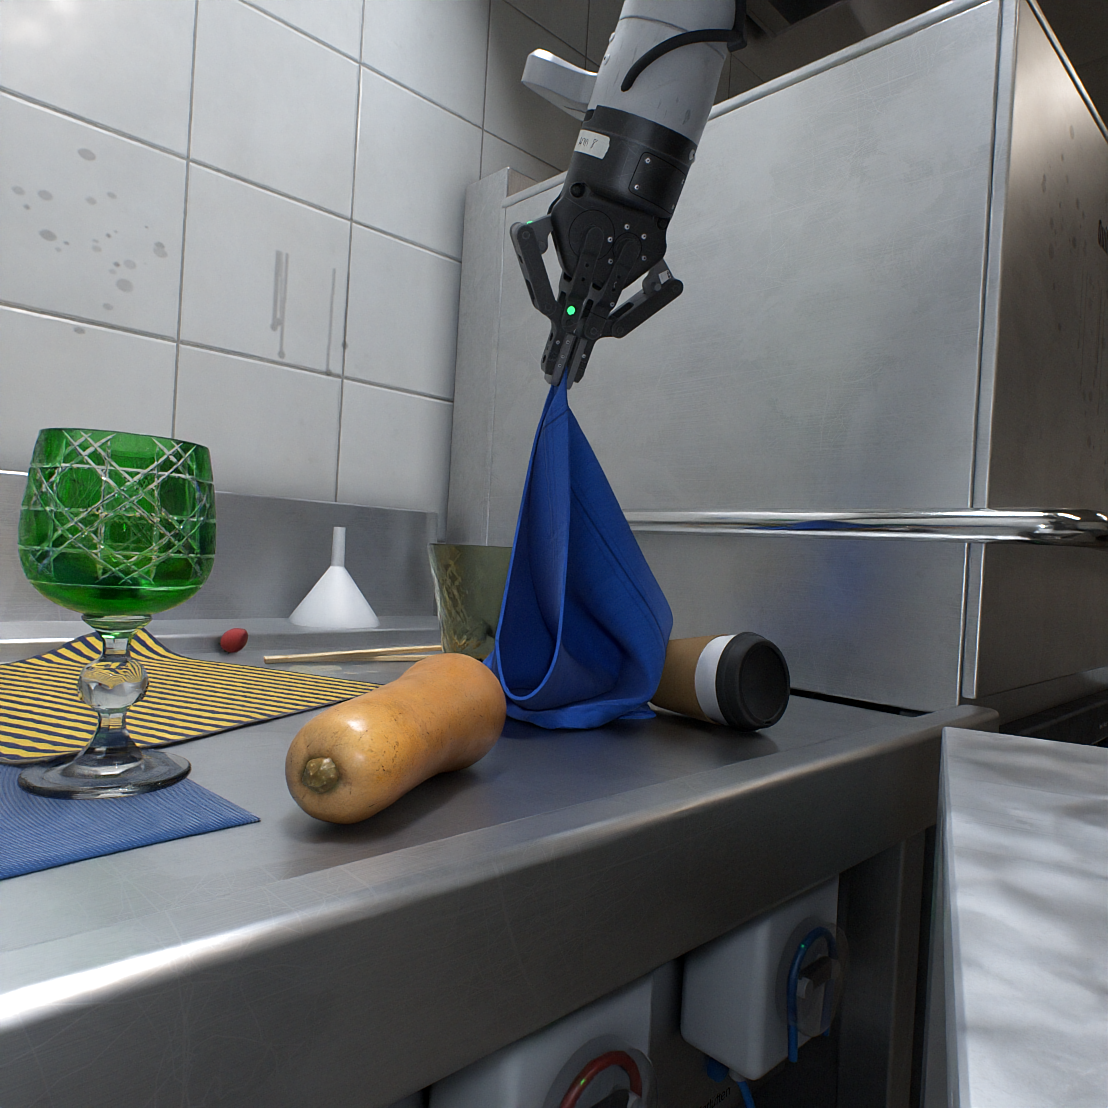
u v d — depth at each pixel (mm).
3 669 588
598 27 1292
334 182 981
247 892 206
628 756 442
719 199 773
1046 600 704
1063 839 264
